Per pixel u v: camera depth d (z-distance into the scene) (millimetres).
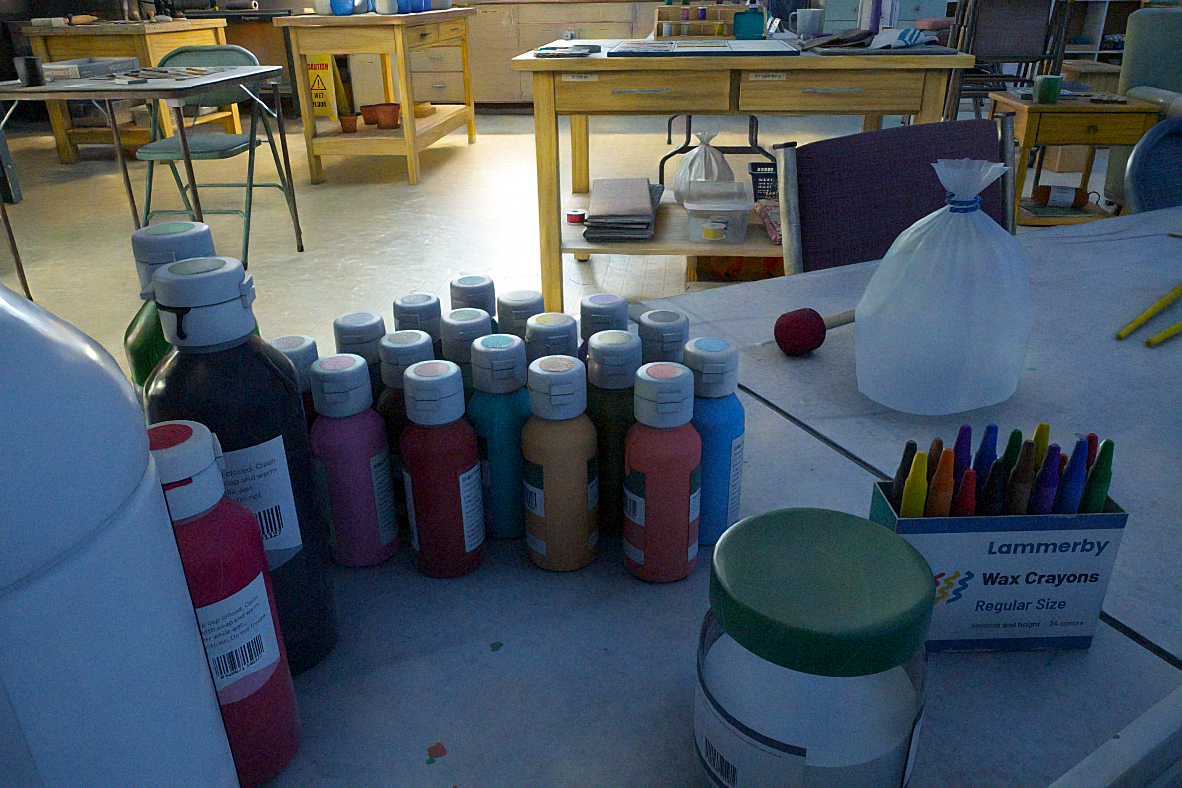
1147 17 3286
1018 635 351
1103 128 2984
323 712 330
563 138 6165
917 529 328
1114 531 330
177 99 2664
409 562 417
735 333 682
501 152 5682
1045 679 340
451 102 7315
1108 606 378
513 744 315
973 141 1046
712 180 2944
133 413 155
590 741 316
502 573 408
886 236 982
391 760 309
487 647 362
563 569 405
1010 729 317
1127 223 971
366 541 407
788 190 905
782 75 2306
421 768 306
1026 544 332
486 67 7145
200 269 293
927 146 1003
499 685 342
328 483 394
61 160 5578
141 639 153
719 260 3092
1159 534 427
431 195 4533
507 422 404
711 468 405
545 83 2391
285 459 313
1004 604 344
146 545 155
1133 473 480
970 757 306
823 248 942
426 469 379
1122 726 317
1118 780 225
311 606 341
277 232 3891
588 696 336
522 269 3317
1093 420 539
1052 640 352
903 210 993
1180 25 3277
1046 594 342
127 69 3237
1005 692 334
